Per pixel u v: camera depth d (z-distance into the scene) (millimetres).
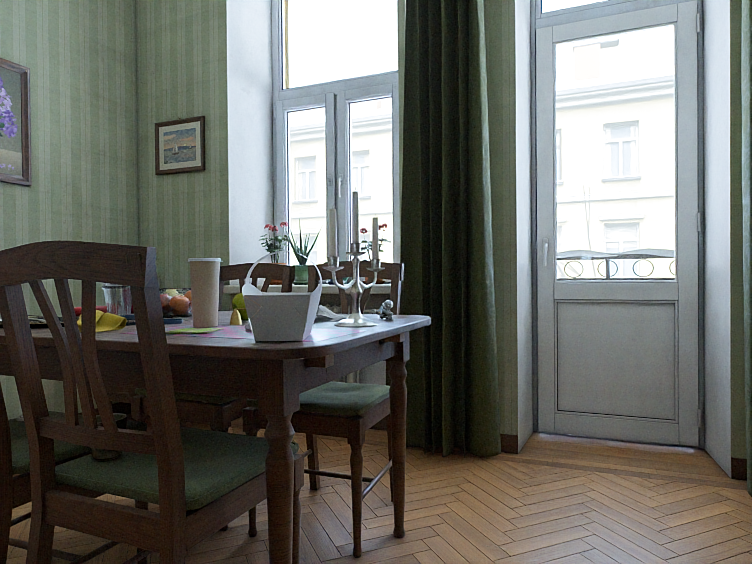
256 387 1117
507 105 2610
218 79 3277
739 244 2248
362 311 2107
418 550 1691
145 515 984
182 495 967
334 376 1323
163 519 955
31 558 1084
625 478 2276
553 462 2479
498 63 2624
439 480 2272
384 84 3285
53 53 2986
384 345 1642
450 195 2544
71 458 1302
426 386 2565
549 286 2909
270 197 3581
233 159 3291
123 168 3429
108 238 3320
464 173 2555
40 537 1086
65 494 1083
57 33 3009
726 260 2308
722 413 2373
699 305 2653
